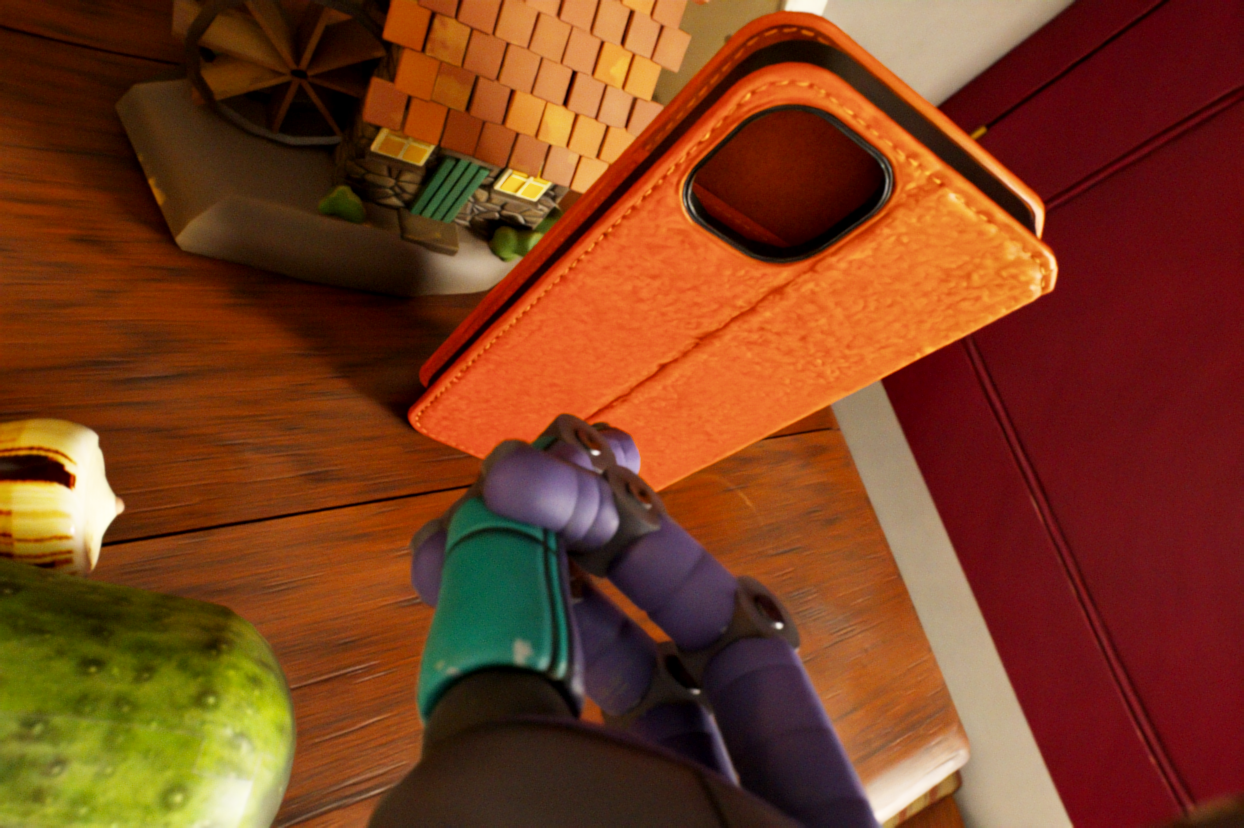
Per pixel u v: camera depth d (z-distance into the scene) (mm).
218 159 210
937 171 141
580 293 176
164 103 210
